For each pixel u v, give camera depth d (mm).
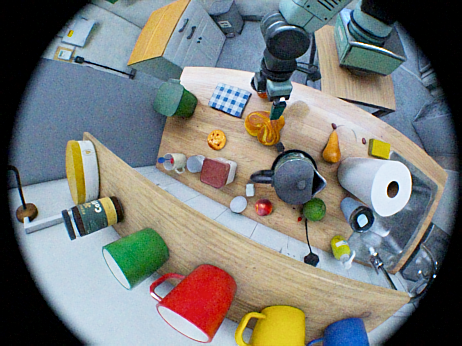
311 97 490
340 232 512
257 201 584
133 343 103
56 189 295
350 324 111
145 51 938
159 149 798
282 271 160
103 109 438
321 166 517
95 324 95
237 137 623
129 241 181
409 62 614
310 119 507
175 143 748
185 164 731
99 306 130
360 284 130
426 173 309
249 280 179
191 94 610
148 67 1139
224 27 1231
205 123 668
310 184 344
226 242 182
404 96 784
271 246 498
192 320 103
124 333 112
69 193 325
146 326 145
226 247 183
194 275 170
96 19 811
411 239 353
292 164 354
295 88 506
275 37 151
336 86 503
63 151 332
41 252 120
